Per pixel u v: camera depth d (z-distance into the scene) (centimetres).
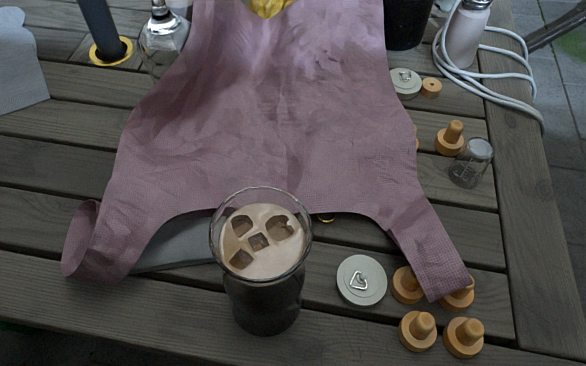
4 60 60.4
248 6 63.9
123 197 40.5
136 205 40.6
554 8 196.5
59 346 110.7
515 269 43.3
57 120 55.6
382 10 57.6
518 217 46.8
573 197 136.6
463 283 36.0
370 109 53.2
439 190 49.0
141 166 44.0
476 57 62.6
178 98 48.3
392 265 43.7
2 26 66.6
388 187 47.3
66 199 48.5
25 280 42.9
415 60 62.2
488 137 54.3
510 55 61.8
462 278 36.0
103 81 59.9
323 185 45.4
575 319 40.4
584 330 39.8
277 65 57.4
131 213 39.8
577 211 133.6
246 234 31.7
